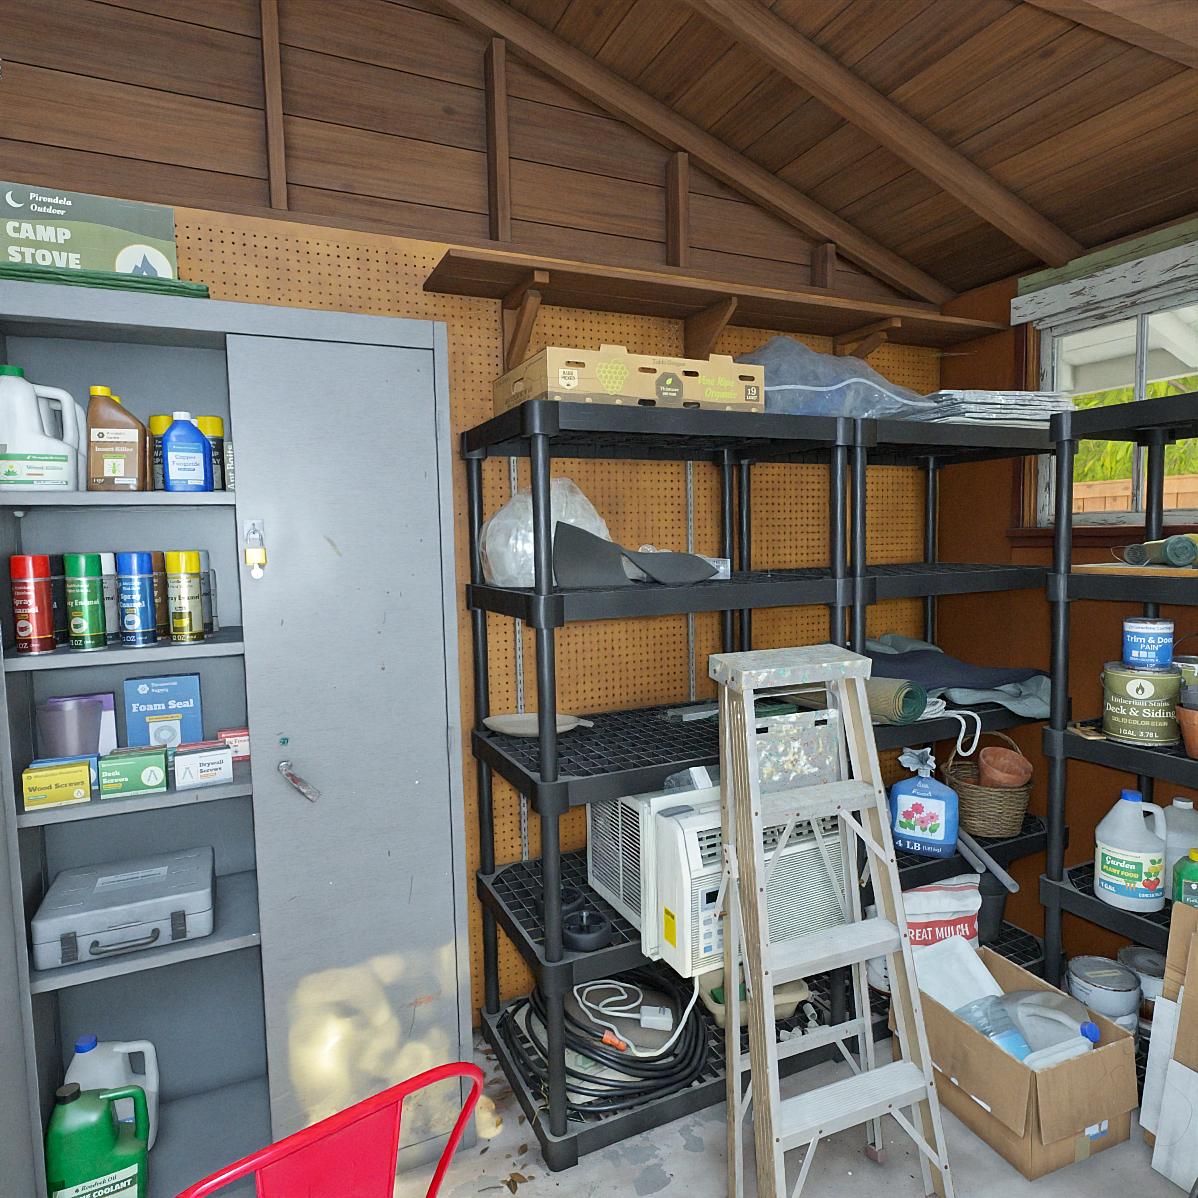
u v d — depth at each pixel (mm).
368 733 1739
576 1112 1916
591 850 2146
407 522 1747
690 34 2150
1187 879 1854
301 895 1699
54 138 1872
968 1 1832
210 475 1745
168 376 1905
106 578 1672
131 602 1604
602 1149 1890
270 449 1619
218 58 2006
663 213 2572
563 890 2101
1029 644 2727
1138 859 1962
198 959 2013
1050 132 2144
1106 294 2408
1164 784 2349
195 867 1817
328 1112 1752
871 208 2670
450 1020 1861
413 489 1748
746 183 2593
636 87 2405
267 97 1980
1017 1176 1785
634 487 2483
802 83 2095
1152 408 1855
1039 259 2693
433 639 1788
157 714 1883
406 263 2144
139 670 1917
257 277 2075
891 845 1710
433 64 2233
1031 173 2312
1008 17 1845
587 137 2443
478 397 2252
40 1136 1505
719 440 2302
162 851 1963
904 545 2988
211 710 1991
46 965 1583
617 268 2412
